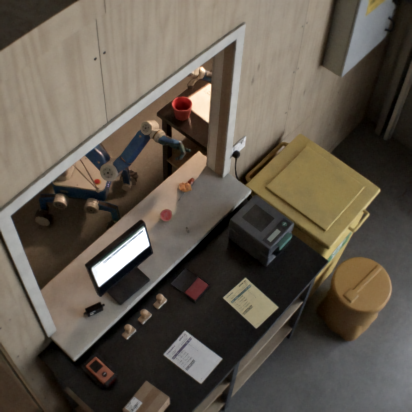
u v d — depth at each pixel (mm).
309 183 3284
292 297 2903
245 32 2461
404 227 4241
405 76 4246
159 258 2895
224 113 2797
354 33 3066
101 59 1852
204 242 3045
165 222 3003
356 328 3646
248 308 2862
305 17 2821
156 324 2801
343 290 3515
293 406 3529
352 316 3542
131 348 2732
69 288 2789
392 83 4253
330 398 3560
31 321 2465
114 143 4529
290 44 2871
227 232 3081
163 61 2128
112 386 2629
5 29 1516
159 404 2497
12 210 1921
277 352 3715
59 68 1723
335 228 3153
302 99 3434
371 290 3521
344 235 3360
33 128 1790
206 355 2728
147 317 2799
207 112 3522
